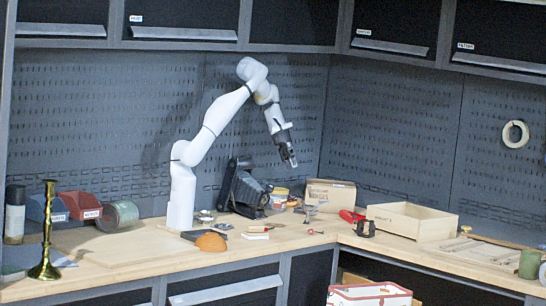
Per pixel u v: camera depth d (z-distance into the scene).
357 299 2.845
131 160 4.231
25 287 3.257
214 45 4.194
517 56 4.258
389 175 5.005
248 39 4.336
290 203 4.849
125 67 4.124
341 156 5.073
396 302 2.914
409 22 4.570
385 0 4.641
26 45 3.511
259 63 4.284
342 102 5.054
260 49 4.403
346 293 2.958
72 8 3.633
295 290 4.313
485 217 4.604
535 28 4.201
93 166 4.085
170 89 4.328
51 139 4.008
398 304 2.919
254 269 4.094
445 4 4.453
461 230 4.684
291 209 4.819
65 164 3.978
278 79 4.827
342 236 4.426
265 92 4.487
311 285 4.389
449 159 4.706
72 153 3.995
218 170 4.747
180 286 3.796
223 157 4.758
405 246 4.324
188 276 3.818
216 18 4.178
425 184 4.790
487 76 4.566
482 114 4.592
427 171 4.780
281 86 4.851
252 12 4.329
